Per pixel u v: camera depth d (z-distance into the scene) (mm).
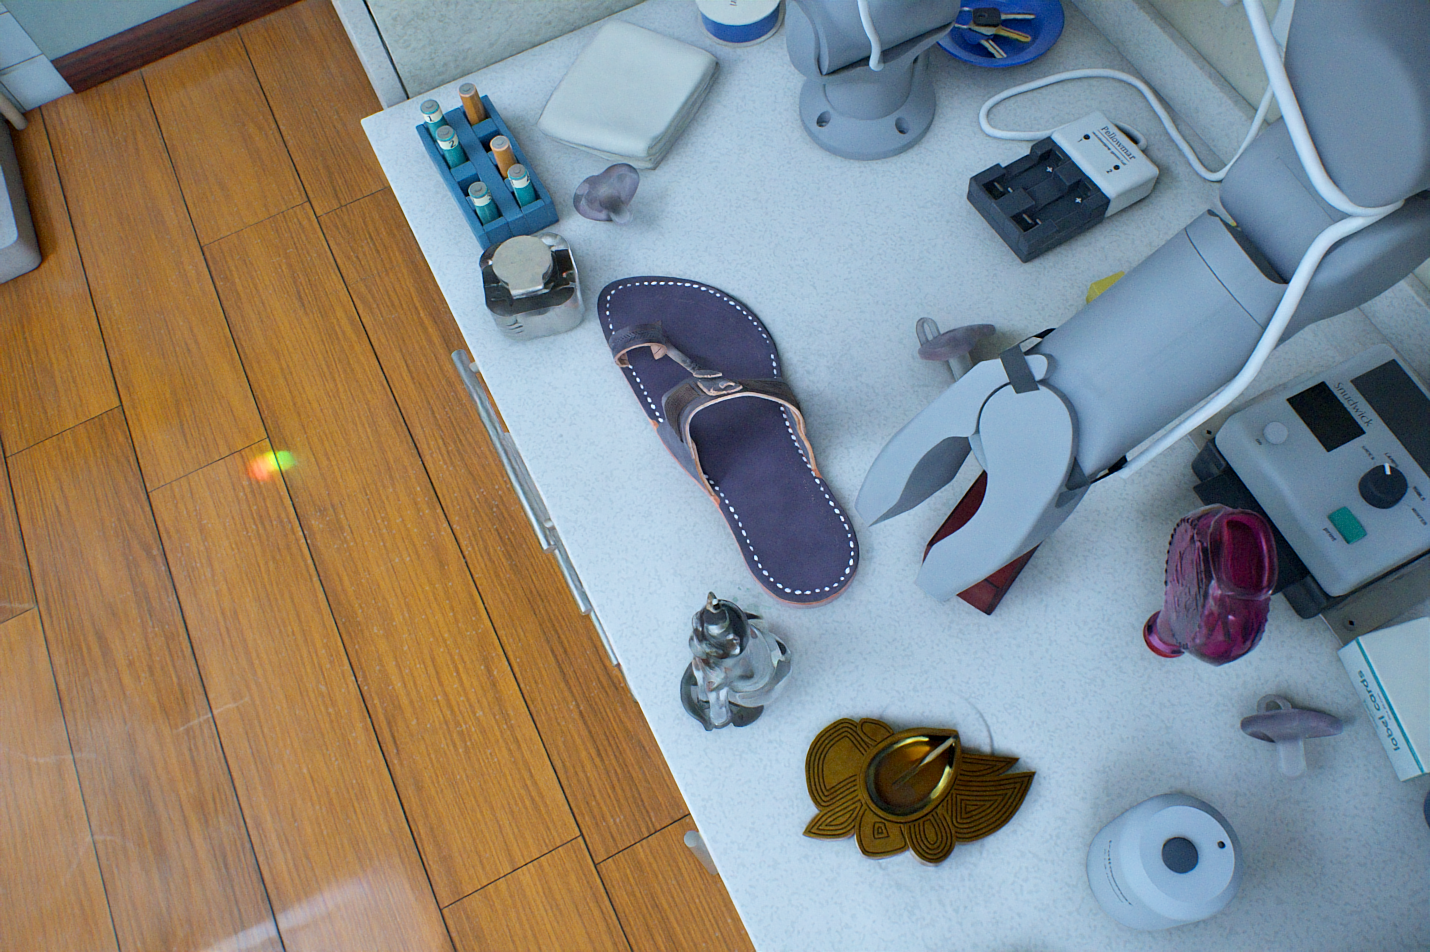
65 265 1975
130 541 1725
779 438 755
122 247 1984
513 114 914
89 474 1783
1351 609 687
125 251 1979
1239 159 462
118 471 1782
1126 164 812
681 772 672
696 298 813
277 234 1972
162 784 1555
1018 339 789
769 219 850
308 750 1563
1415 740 621
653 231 852
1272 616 690
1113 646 689
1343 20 377
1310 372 763
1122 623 695
